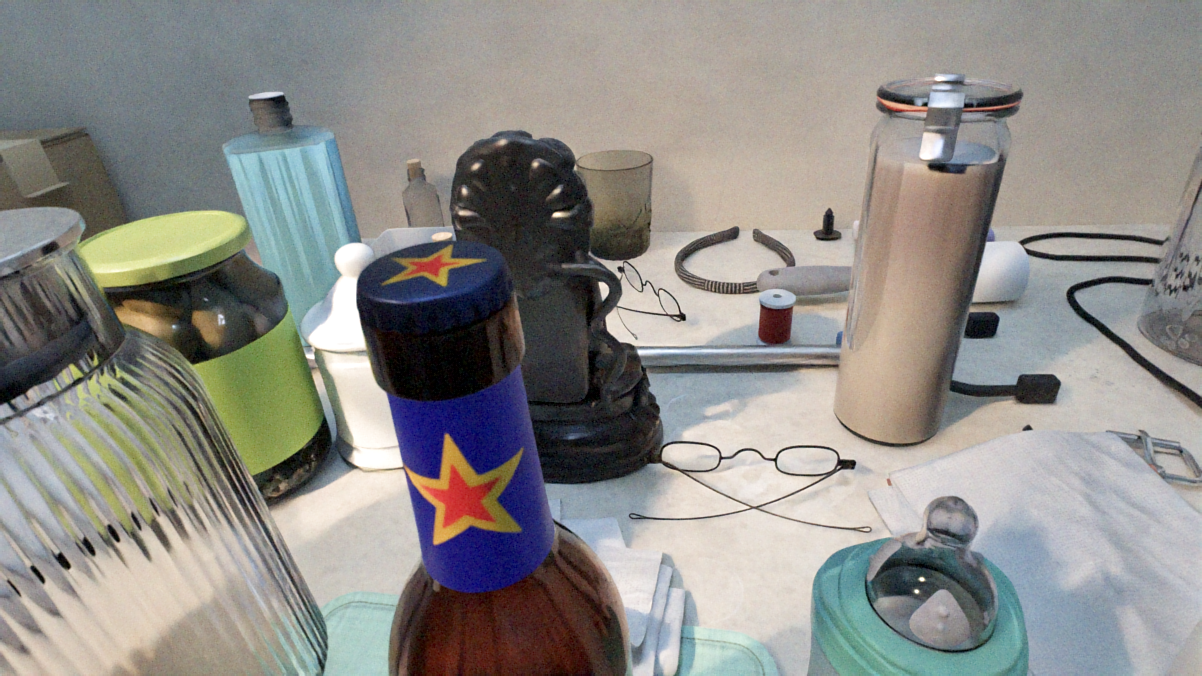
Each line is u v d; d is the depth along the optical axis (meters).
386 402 0.393
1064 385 0.456
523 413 0.124
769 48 0.649
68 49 0.706
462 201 0.316
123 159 0.766
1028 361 0.485
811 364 0.485
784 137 0.691
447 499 0.121
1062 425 0.419
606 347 0.365
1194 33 0.612
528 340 0.355
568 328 0.347
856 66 0.650
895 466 0.395
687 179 0.722
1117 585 0.299
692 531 0.359
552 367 0.364
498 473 0.121
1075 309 0.543
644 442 0.405
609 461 0.394
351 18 0.667
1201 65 0.624
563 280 0.331
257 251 0.684
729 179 0.719
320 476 0.414
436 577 0.134
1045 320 0.535
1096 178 0.685
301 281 0.531
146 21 0.685
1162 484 0.344
